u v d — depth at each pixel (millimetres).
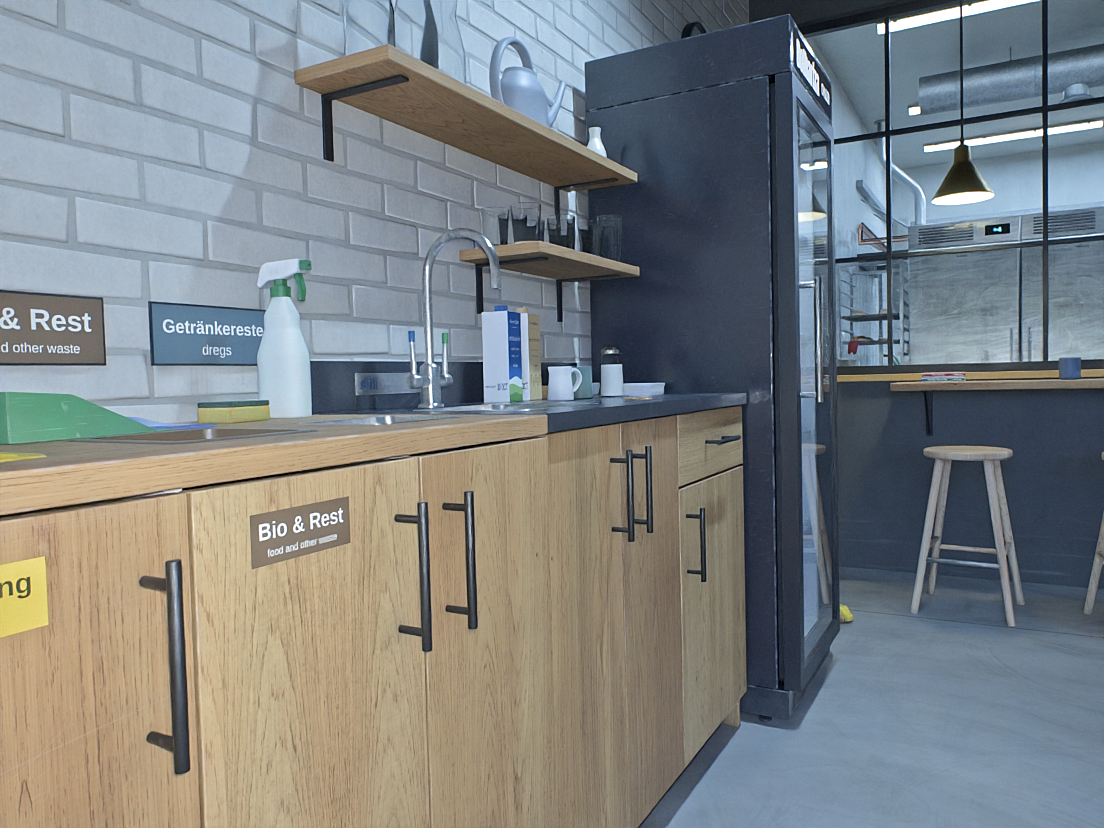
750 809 1858
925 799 1881
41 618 587
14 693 572
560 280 2392
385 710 913
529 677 1189
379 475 906
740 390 2281
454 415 1287
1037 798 1873
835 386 2706
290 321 1356
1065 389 3629
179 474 687
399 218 1789
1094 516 3599
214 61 1368
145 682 659
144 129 1257
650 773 1669
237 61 1410
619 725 1536
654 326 2397
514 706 1152
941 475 3305
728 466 2146
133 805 649
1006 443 3751
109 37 1209
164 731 673
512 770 1147
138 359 1246
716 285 2301
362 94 1580
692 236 2328
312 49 1563
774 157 2218
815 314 2208
